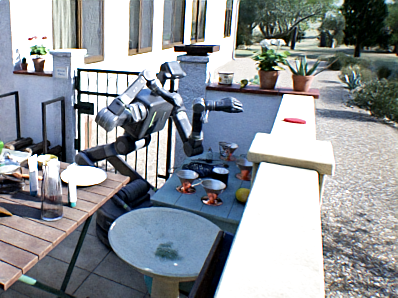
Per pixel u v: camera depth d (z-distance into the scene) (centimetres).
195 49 251.7
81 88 328.1
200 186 201.4
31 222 127.6
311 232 78.3
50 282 204.6
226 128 255.0
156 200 186.0
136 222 147.2
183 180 192.4
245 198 178.9
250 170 208.5
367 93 547.1
